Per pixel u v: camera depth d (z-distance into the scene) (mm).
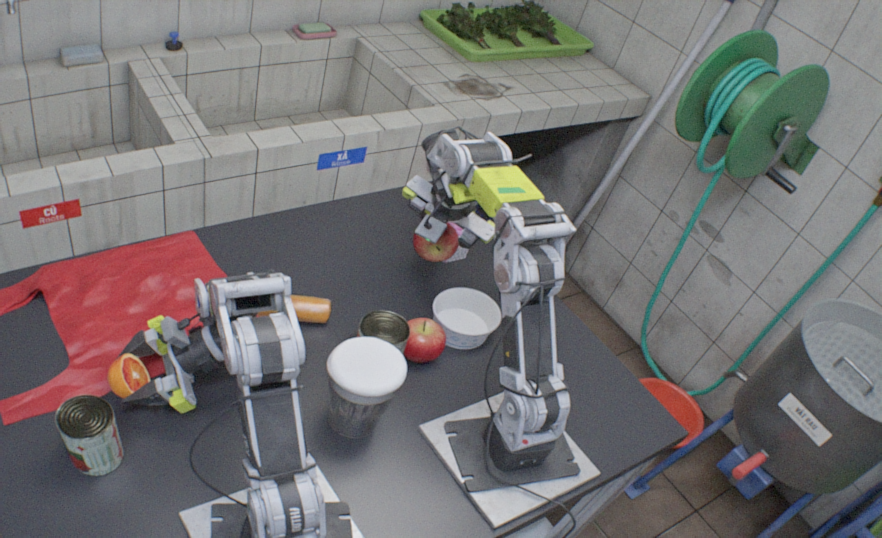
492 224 1154
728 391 2127
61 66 1564
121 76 1655
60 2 1495
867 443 1280
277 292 784
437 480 1009
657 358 2351
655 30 1978
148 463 930
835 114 1596
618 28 2089
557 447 1068
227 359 736
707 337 2147
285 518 750
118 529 847
